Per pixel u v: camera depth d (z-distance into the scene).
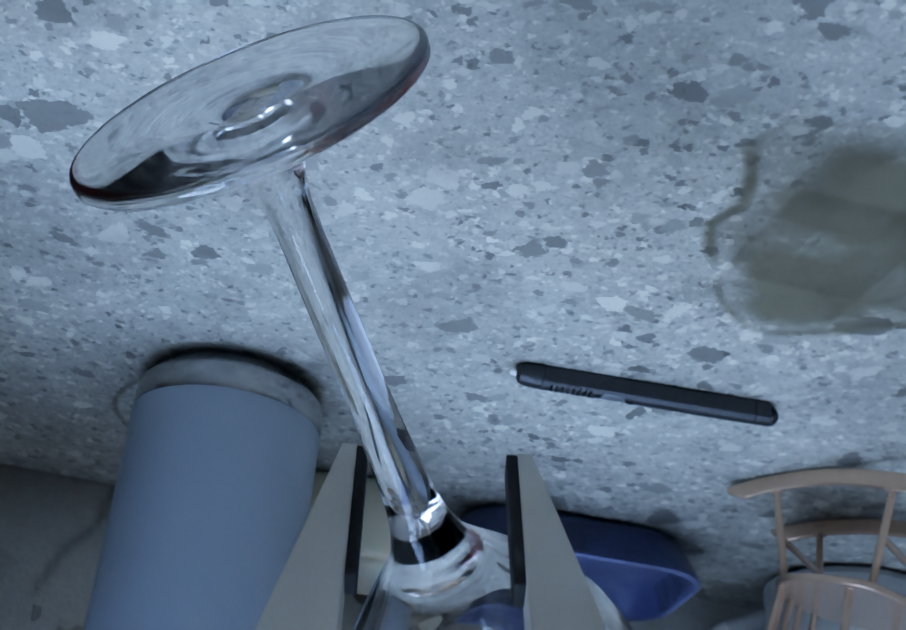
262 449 0.532
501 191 0.435
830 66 0.364
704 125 0.392
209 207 0.467
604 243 0.452
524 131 0.406
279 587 0.208
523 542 0.220
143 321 0.548
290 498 0.534
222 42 0.390
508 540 0.226
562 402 0.558
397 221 0.458
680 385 0.531
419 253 0.474
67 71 0.412
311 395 0.561
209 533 0.509
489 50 0.377
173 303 0.531
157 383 0.553
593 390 0.528
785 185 0.411
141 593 0.499
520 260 0.469
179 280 0.514
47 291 0.537
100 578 0.520
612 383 0.529
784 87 0.374
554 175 0.423
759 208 0.423
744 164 0.405
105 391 0.612
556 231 0.450
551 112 0.397
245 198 0.459
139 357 0.577
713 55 0.366
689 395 0.530
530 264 0.470
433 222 0.456
